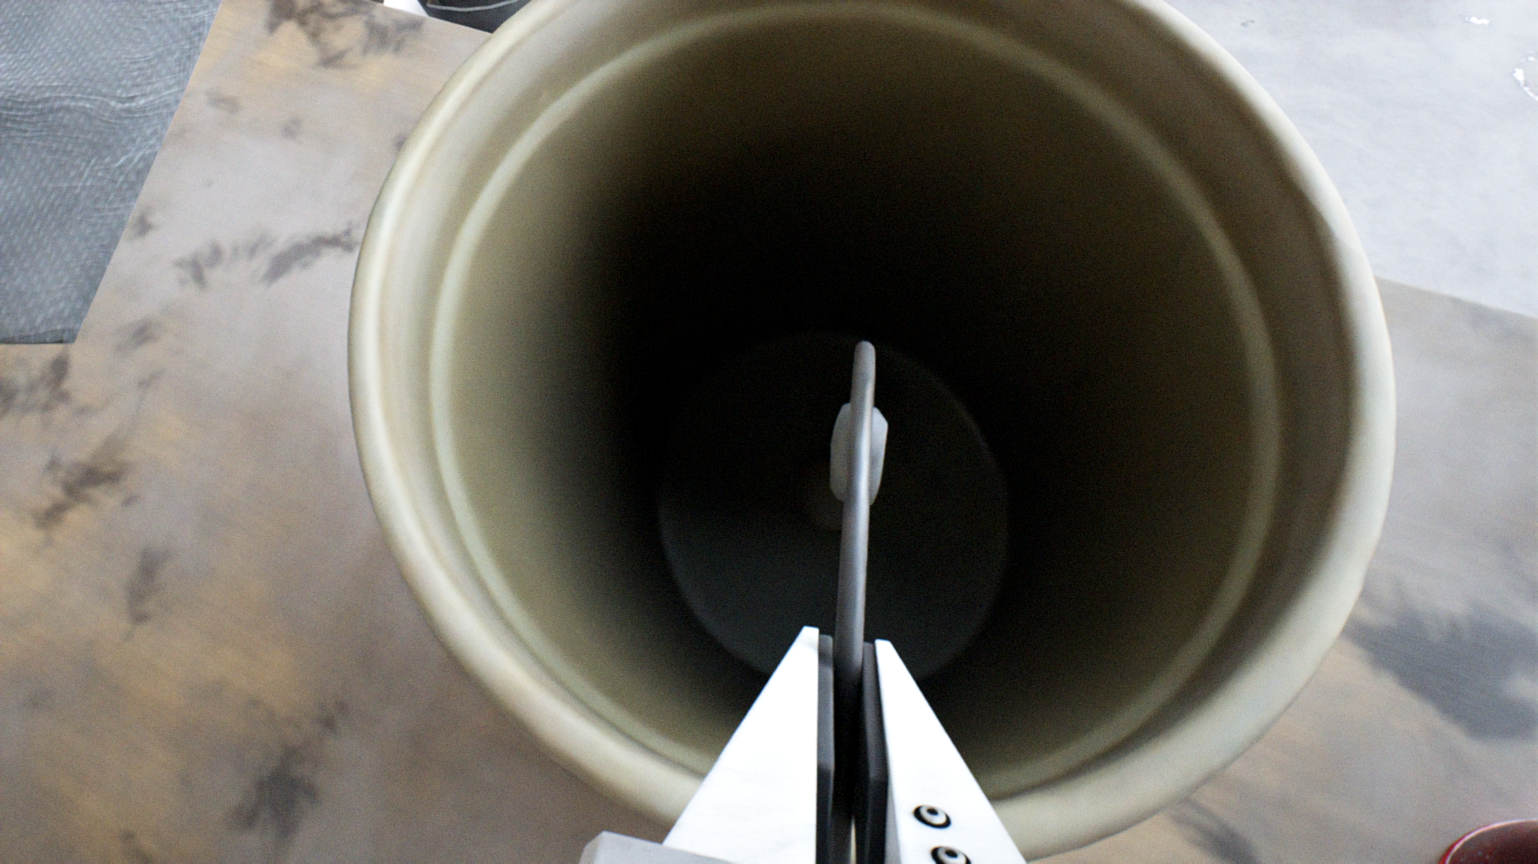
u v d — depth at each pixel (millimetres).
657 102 382
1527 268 1221
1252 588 236
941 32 359
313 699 409
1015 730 261
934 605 389
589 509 368
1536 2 1450
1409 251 1254
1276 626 205
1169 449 306
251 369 504
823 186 417
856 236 429
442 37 625
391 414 263
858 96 388
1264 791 350
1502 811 338
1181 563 271
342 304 519
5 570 459
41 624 442
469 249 332
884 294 441
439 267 319
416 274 305
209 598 439
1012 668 321
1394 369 428
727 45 377
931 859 98
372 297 280
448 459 289
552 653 256
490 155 341
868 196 414
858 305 451
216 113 613
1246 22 1499
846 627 138
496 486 307
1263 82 1432
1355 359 233
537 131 356
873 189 411
